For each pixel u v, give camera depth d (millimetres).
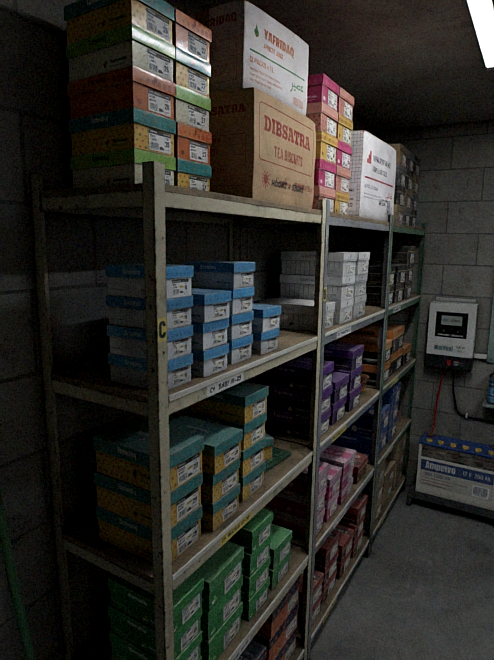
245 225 1971
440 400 3397
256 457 1502
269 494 1543
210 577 1336
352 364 2211
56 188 1202
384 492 3078
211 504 1289
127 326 1094
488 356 3174
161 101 1092
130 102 1026
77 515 1371
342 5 1578
